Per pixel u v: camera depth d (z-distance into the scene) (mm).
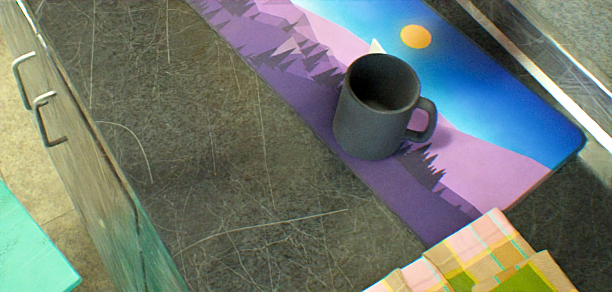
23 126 1969
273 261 808
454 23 1010
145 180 866
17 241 822
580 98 912
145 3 1029
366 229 831
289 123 913
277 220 837
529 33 946
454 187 859
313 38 989
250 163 880
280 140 899
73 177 1436
